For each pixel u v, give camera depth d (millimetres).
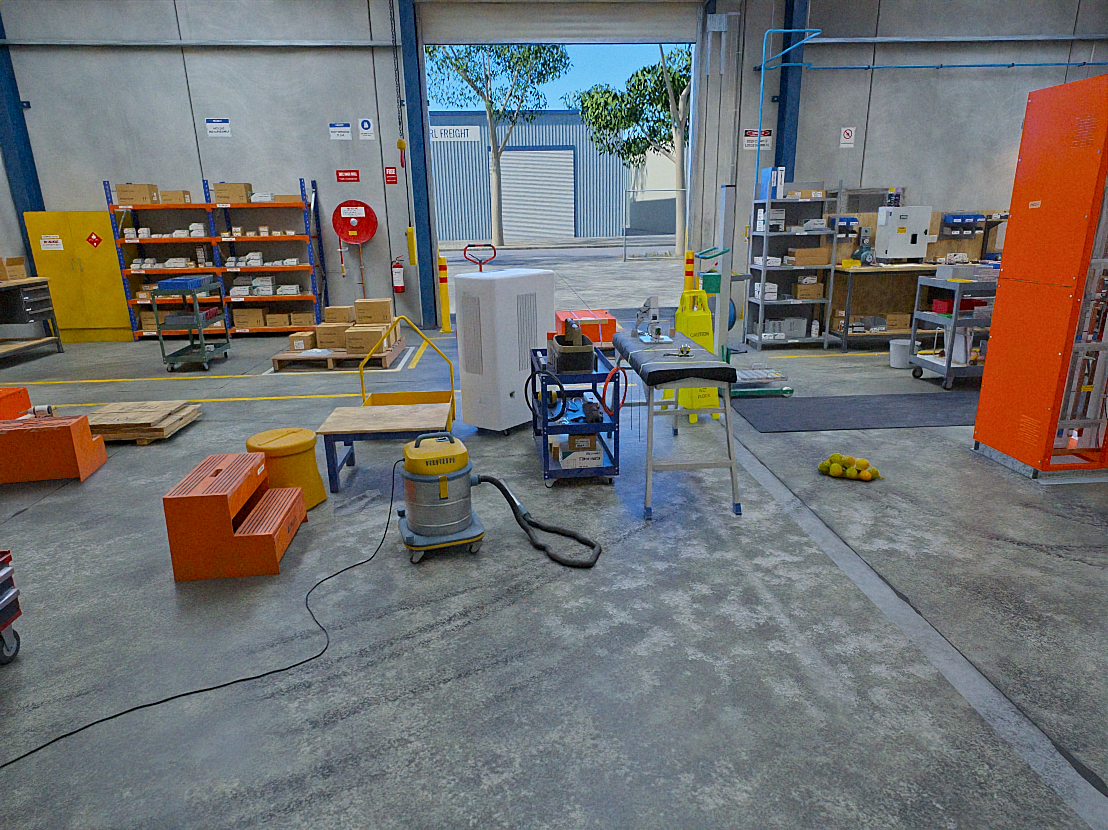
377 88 9132
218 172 9274
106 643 2674
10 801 1962
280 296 9190
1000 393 4280
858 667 2442
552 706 2278
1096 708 2231
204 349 7292
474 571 3144
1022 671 2409
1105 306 3877
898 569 3091
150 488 4199
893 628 2663
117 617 2847
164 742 2163
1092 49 9653
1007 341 4203
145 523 3718
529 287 4900
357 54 9005
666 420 5335
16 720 2277
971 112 9776
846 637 2612
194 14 8752
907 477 4127
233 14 8782
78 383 6942
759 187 7747
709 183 9778
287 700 2335
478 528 3298
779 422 5193
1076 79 9759
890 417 5263
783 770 2004
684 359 3765
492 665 2490
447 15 8900
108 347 8868
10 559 2523
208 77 8956
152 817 1896
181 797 1958
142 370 7482
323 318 9904
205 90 8994
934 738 2115
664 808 1885
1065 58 9670
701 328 5227
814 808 1877
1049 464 3970
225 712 2286
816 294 7787
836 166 9842
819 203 7843
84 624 2803
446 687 2380
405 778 2002
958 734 2129
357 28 8924
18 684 2452
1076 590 2902
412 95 8913
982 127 9844
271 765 2062
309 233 8997
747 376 6072
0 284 7541
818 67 9377
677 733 2151
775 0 9193
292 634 2702
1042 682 2353
